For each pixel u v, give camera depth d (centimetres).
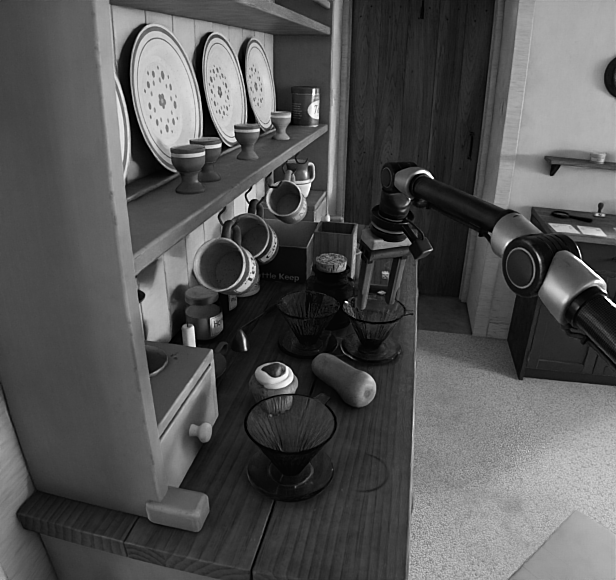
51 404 54.2
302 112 143.0
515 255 51.4
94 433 54.6
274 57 147.1
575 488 175.5
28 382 53.6
